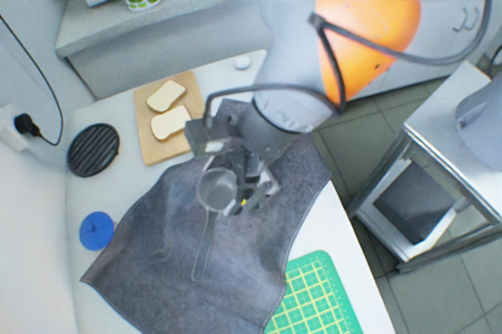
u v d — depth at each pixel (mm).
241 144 360
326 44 241
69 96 761
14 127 435
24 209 453
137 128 674
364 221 1162
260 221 500
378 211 1153
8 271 362
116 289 504
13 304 345
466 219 1243
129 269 518
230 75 729
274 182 365
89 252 543
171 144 627
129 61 870
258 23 906
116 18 726
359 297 478
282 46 279
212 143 315
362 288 485
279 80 292
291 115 308
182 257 525
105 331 471
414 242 1054
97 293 505
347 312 466
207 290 487
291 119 312
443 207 1034
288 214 553
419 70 1417
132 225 546
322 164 594
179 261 525
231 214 418
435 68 1441
